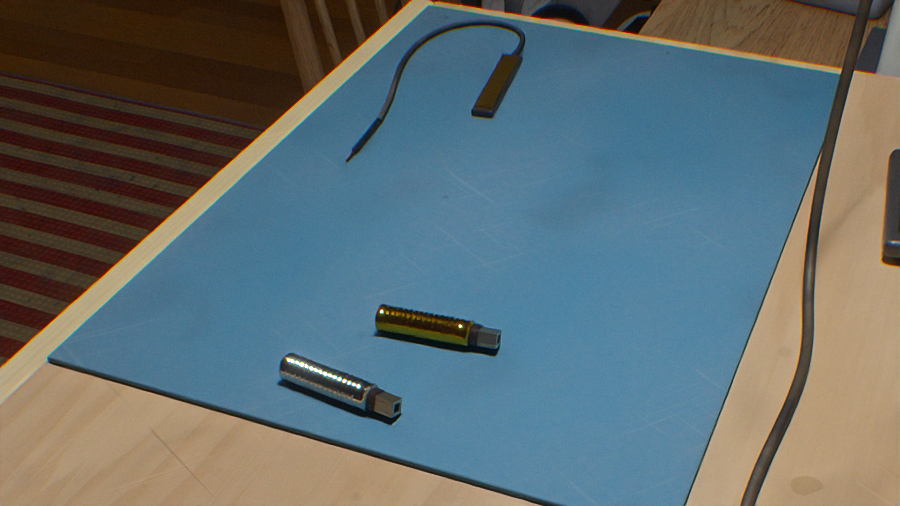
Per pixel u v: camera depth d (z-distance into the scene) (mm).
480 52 585
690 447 372
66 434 380
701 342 412
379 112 538
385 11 1443
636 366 402
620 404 387
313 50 1313
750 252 453
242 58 2562
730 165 503
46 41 2625
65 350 408
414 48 583
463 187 489
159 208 2096
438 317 405
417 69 570
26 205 2103
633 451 370
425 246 456
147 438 379
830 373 404
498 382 395
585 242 458
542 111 539
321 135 522
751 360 409
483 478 361
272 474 366
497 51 586
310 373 384
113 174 2184
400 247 455
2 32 2660
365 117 534
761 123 530
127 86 2462
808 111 539
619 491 357
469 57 580
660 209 476
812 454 373
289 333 415
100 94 2423
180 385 394
